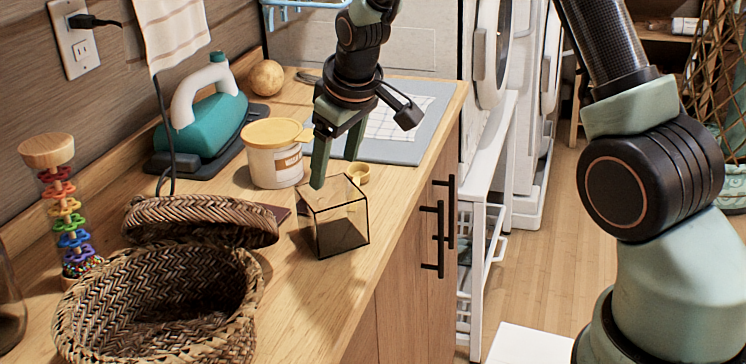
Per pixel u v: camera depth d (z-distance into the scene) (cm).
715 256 43.1
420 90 138.8
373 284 87.8
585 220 246.6
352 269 88.0
